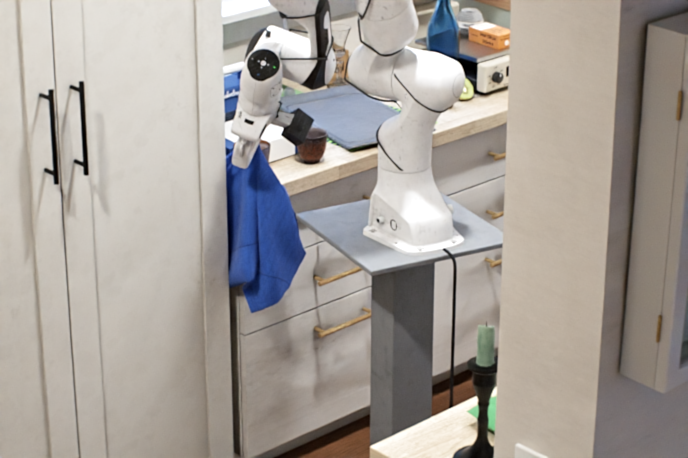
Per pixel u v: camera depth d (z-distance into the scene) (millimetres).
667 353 1816
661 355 1823
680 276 1785
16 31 3498
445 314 4637
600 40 1731
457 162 4500
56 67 3580
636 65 1746
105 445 3960
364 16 3485
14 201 3612
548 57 1788
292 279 4092
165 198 3890
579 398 1881
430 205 3676
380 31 3508
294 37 3784
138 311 3928
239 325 4161
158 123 3817
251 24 4674
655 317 1816
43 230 3674
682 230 1762
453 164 4491
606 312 1829
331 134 4329
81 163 3658
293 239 4045
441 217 3671
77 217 3726
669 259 1782
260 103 3762
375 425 3964
